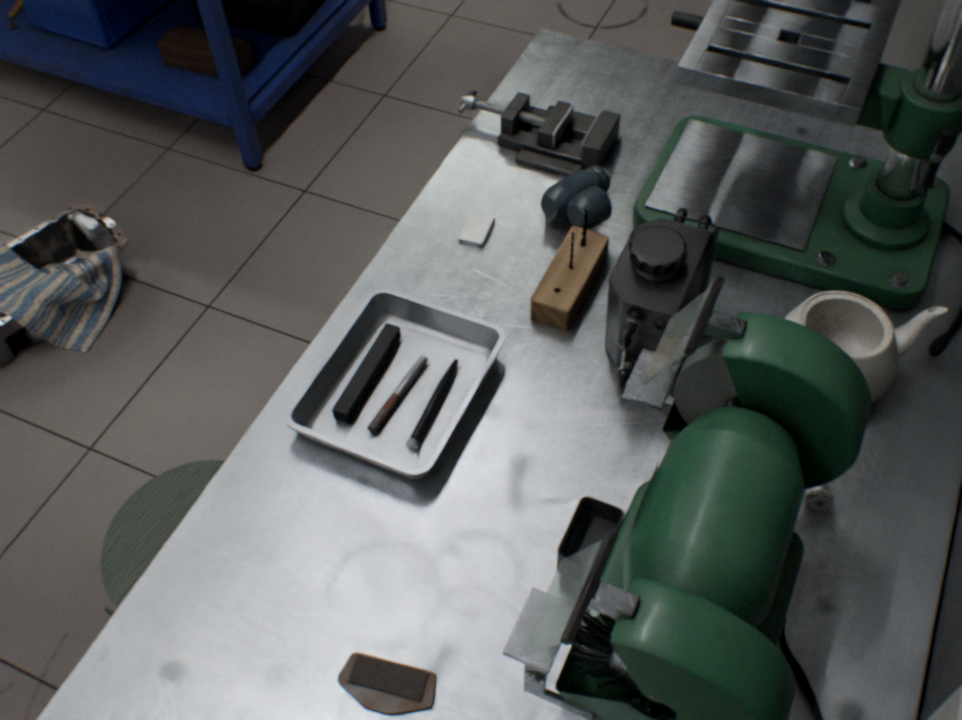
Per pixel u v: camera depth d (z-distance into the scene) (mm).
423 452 1011
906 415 1025
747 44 1032
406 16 3102
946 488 969
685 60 1017
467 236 1195
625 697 774
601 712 763
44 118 2829
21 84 2933
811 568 920
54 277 2233
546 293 1098
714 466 767
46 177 2668
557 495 976
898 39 2388
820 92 978
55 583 1919
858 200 1156
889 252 1126
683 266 998
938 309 1011
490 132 1329
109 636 897
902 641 874
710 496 749
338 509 973
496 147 1309
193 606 913
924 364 1065
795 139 1303
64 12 2690
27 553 1961
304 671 872
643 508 793
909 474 980
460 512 967
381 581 924
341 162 2674
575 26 3043
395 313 1120
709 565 718
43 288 2212
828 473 858
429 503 975
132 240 2507
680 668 638
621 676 732
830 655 868
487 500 975
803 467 867
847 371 804
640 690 695
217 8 2283
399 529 958
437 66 2933
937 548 930
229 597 918
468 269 1171
